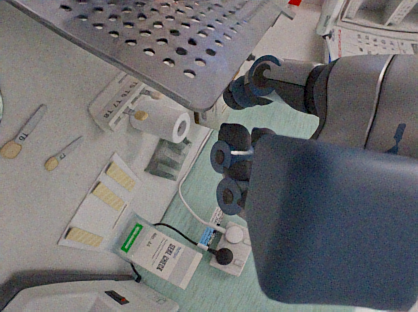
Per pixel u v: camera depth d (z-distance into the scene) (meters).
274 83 0.105
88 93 0.190
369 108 0.059
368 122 0.058
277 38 0.996
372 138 0.055
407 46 0.948
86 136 0.209
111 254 0.332
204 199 0.536
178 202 0.535
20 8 0.070
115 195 0.290
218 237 0.482
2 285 0.159
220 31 0.104
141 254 0.336
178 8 0.103
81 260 0.254
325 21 0.325
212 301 0.399
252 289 0.409
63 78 0.155
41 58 0.130
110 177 0.268
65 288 0.180
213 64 0.090
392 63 0.058
